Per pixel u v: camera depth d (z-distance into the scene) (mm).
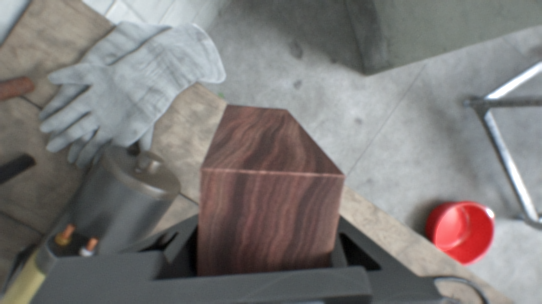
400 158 1616
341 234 112
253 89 1471
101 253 345
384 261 98
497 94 1523
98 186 339
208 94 451
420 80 1579
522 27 680
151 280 73
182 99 447
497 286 1796
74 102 405
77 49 420
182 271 93
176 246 95
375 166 1602
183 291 69
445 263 539
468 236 1708
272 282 69
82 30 418
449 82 1602
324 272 71
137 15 727
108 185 337
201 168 89
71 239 303
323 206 98
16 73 414
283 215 97
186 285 70
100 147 421
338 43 1500
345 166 1580
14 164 395
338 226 113
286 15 1451
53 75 388
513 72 1645
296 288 68
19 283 279
